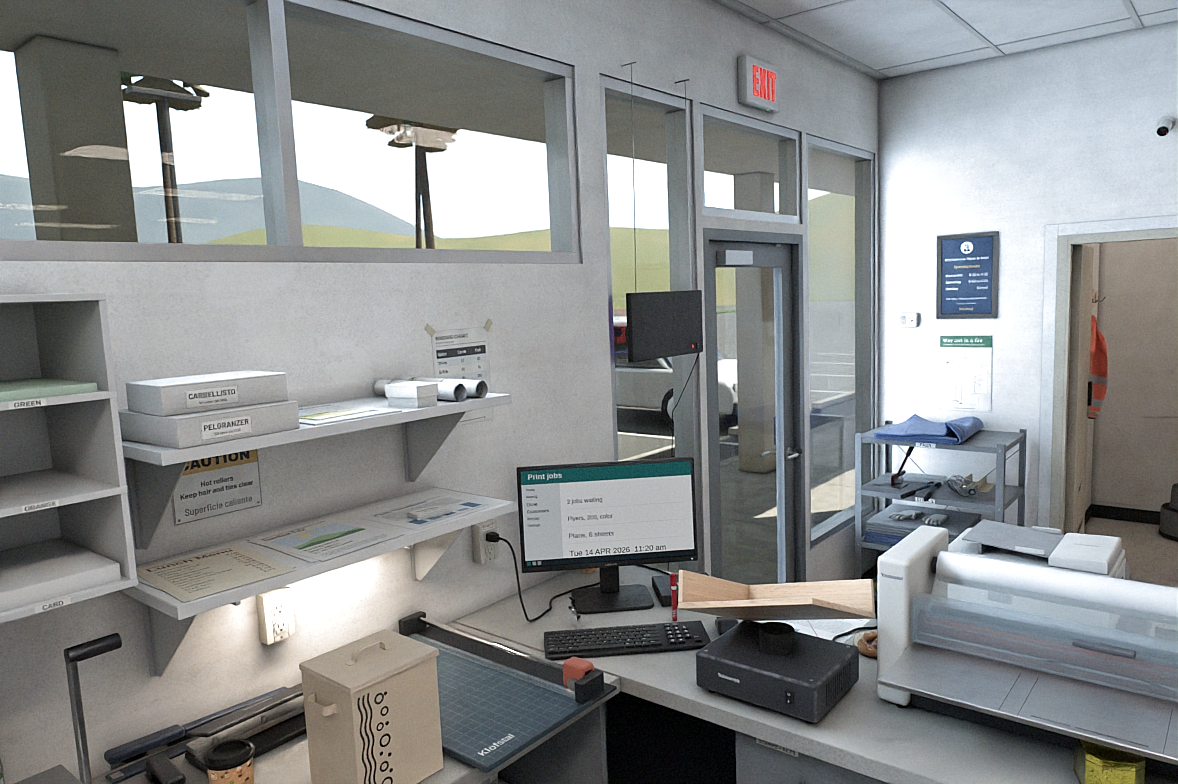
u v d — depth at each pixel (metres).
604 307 2.890
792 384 4.168
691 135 3.290
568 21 2.676
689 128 3.276
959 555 1.833
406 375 2.233
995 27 3.864
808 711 1.731
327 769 1.559
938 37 3.985
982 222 4.522
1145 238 4.054
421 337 2.267
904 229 4.791
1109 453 6.133
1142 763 1.438
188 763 1.702
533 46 2.555
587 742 2.078
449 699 1.882
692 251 3.334
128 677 1.711
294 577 1.626
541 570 2.459
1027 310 4.434
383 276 2.160
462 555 2.422
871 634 2.142
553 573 2.743
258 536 1.885
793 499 4.238
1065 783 1.513
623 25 2.901
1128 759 1.443
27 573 1.360
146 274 1.702
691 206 3.313
